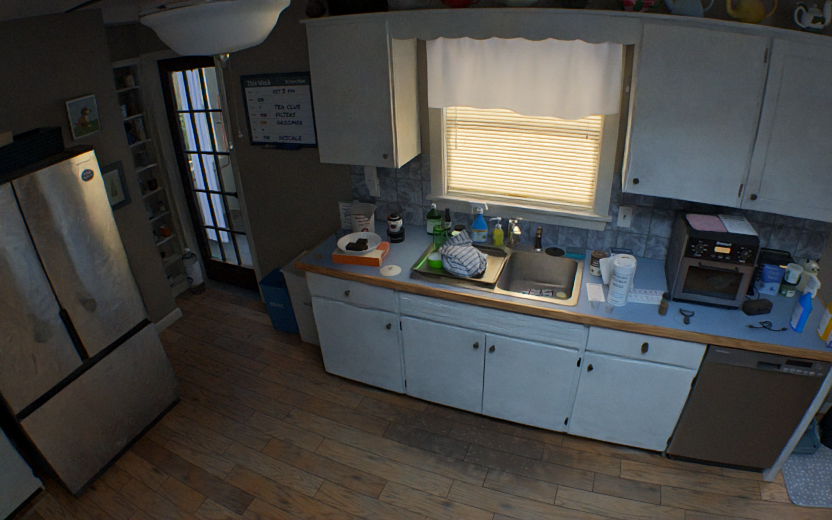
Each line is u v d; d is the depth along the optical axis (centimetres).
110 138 271.3
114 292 210.0
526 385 224.6
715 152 171.2
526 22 179.5
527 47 202.6
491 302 206.8
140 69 309.5
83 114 246.8
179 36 71.8
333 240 266.2
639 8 159.5
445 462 229.9
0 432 167.5
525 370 220.5
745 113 159.6
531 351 213.9
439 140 249.6
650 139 179.9
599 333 195.7
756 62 149.5
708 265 180.0
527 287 248.3
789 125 153.9
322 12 211.9
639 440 214.1
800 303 166.8
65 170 175.7
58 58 223.6
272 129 289.1
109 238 204.1
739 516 181.1
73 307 188.0
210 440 240.9
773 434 182.5
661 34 159.9
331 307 251.4
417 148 252.9
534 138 233.1
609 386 206.2
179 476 216.6
